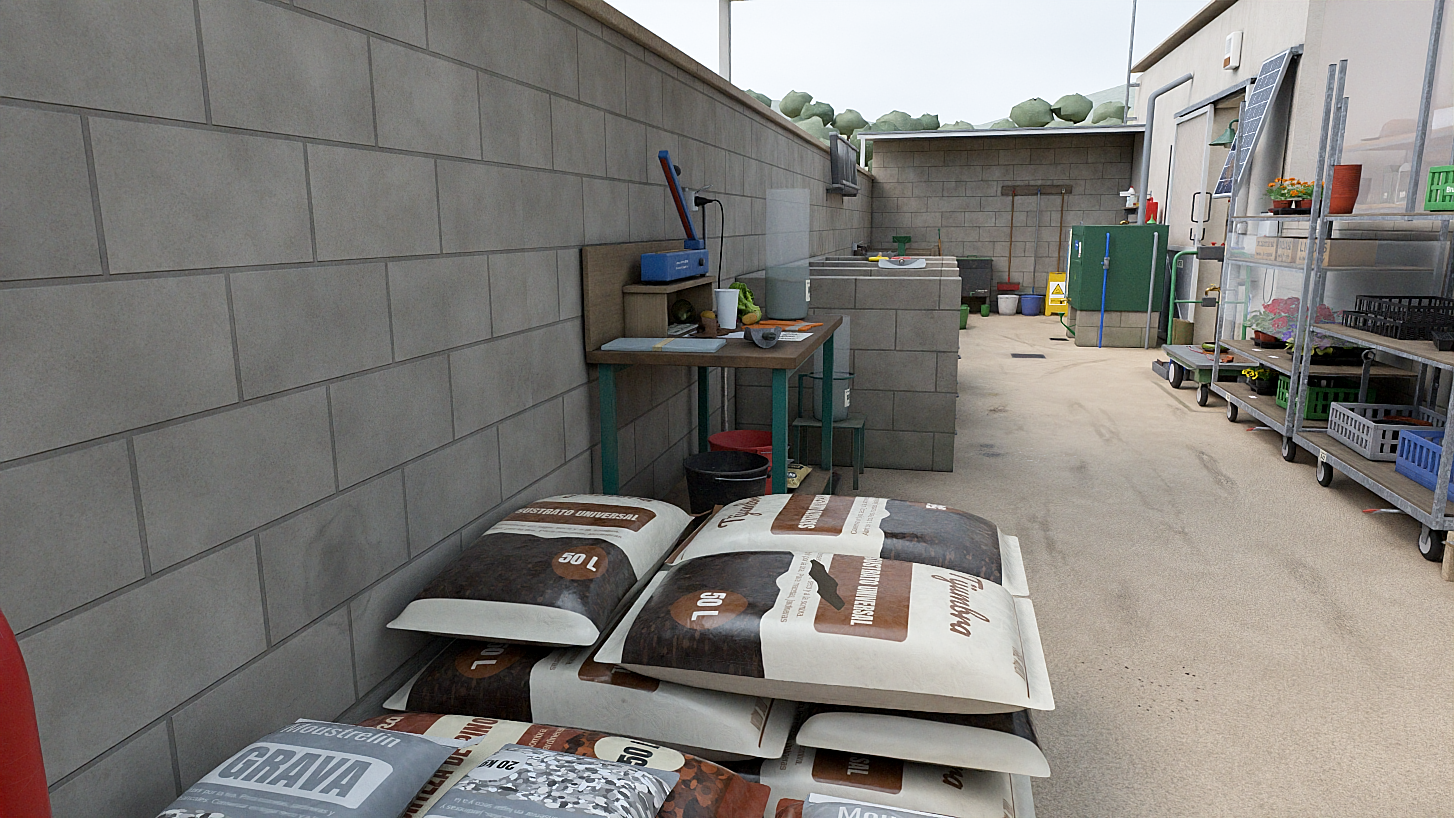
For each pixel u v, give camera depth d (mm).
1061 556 3385
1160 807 1933
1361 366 4619
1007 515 3861
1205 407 6064
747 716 1583
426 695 1700
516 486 2295
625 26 2830
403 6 1740
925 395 4481
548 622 1679
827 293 4495
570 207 2550
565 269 2535
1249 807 1931
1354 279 5243
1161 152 10160
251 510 1408
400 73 1740
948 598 1602
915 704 1484
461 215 1980
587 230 2678
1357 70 5552
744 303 3439
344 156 1589
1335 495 4110
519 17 2205
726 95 4258
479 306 2073
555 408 2508
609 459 2748
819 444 4656
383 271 1713
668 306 3403
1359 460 3862
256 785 1167
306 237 1503
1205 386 6050
